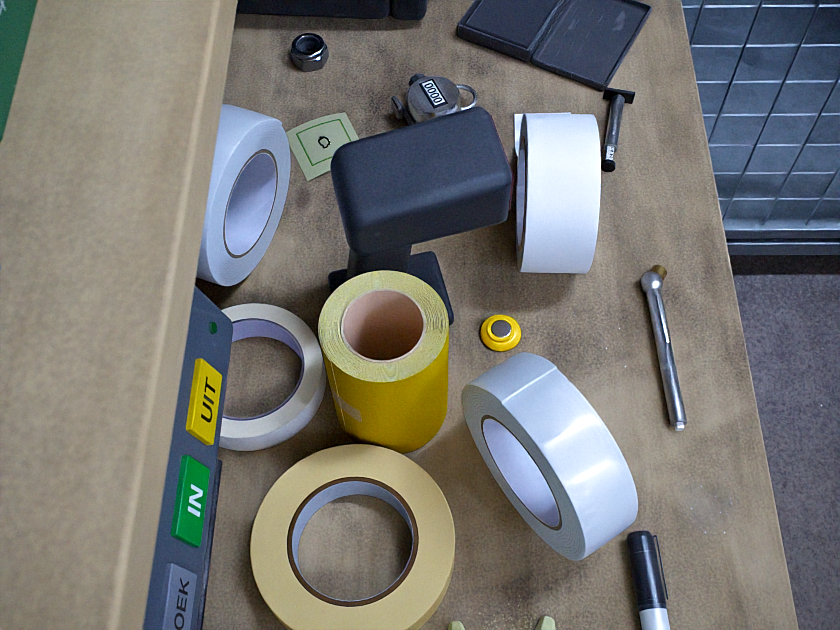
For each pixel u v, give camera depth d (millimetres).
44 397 211
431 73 827
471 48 842
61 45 266
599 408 664
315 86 822
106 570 191
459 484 637
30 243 232
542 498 603
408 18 846
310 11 847
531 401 532
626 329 695
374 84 822
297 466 619
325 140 785
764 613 591
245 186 720
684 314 701
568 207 632
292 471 617
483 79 823
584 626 589
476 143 573
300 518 607
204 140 257
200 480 509
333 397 622
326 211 754
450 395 671
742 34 2089
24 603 188
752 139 1938
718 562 608
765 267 1923
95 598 188
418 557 587
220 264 663
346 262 729
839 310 1869
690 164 771
